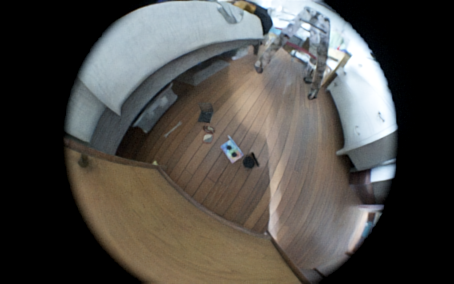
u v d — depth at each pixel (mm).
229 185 363
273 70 754
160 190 205
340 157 394
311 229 225
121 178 99
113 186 62
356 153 216
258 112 506
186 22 115
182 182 360
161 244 52
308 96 578
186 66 363
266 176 377
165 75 296
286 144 435
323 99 654
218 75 658
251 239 186
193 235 122
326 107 601
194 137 443
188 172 378
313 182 350
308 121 502
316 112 547
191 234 122
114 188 61
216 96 550
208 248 99
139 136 441
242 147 427
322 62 260
